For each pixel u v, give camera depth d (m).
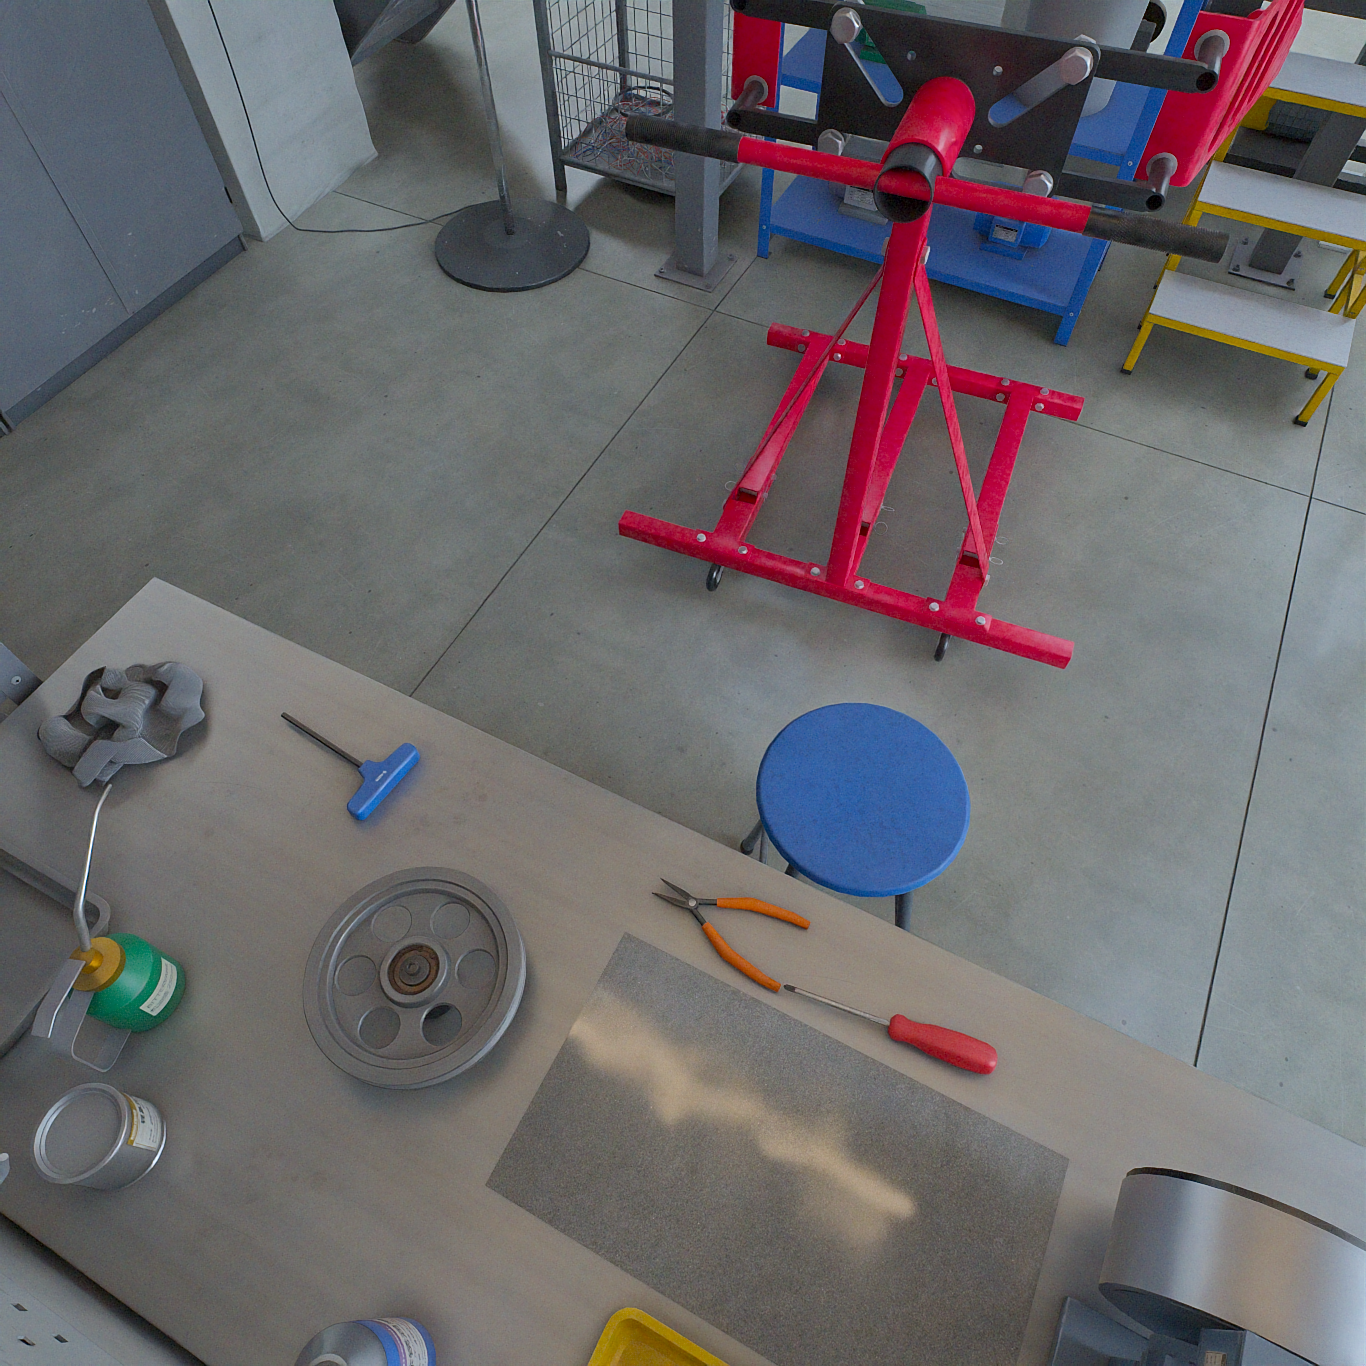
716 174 2.746
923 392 2.538
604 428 2.594
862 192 2.819
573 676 2.149
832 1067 0.890
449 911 0.975
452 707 2.105
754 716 2.088
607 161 3.156
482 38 2.554
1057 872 1.887
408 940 0.883
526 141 3.418
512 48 3.809
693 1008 0.920
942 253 2.829
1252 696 2.111
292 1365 0.768
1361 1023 1.725
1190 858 1.902
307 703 1.114
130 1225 0.822
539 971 0.941
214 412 2.637
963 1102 0.873
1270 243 2.892
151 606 1.194
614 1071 0.889
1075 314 2.687
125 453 2.550
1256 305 2.558
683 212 2.806
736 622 2.230
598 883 0.991
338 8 3.056
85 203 2.519
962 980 0.934
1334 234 2.403
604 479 2.488
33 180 2.381
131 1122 0.810
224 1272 0.803
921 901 1.855
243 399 2.666
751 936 0.959
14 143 2.310
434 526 2.400
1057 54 1.286
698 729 2.071
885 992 0.928
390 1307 0.789
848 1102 0.873
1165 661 2.164
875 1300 0.789
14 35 2.223
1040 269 2.784
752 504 2.320
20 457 2.543
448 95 3.603
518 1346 0.774
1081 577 2.300
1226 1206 0.658
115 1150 0.787
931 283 2.945
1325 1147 0.851
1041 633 2.052
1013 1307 0.786
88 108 2.434
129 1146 0.807
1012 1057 0.895
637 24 3.920
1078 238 2.868
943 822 1.298
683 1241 0.813
